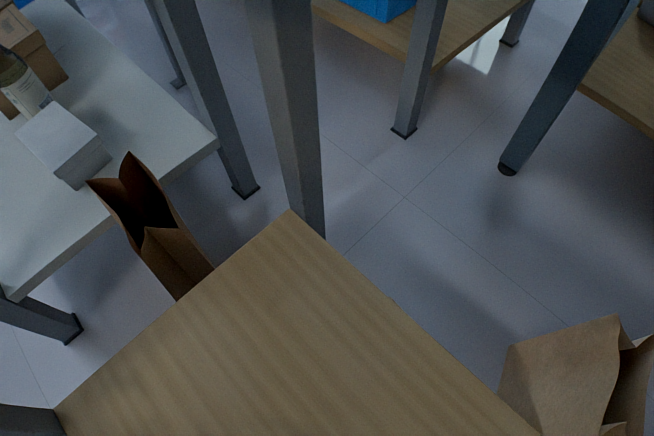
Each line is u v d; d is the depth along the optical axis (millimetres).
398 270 691
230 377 443
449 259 698
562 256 691
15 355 630
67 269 715
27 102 579
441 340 626
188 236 485
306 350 456
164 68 1008
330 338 462
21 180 582
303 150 409
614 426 318
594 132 843
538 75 945
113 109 652
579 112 876
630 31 646
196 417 421
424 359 445
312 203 519
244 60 1006
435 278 681
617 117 867
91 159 556
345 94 924
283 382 438
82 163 546
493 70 956
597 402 344
